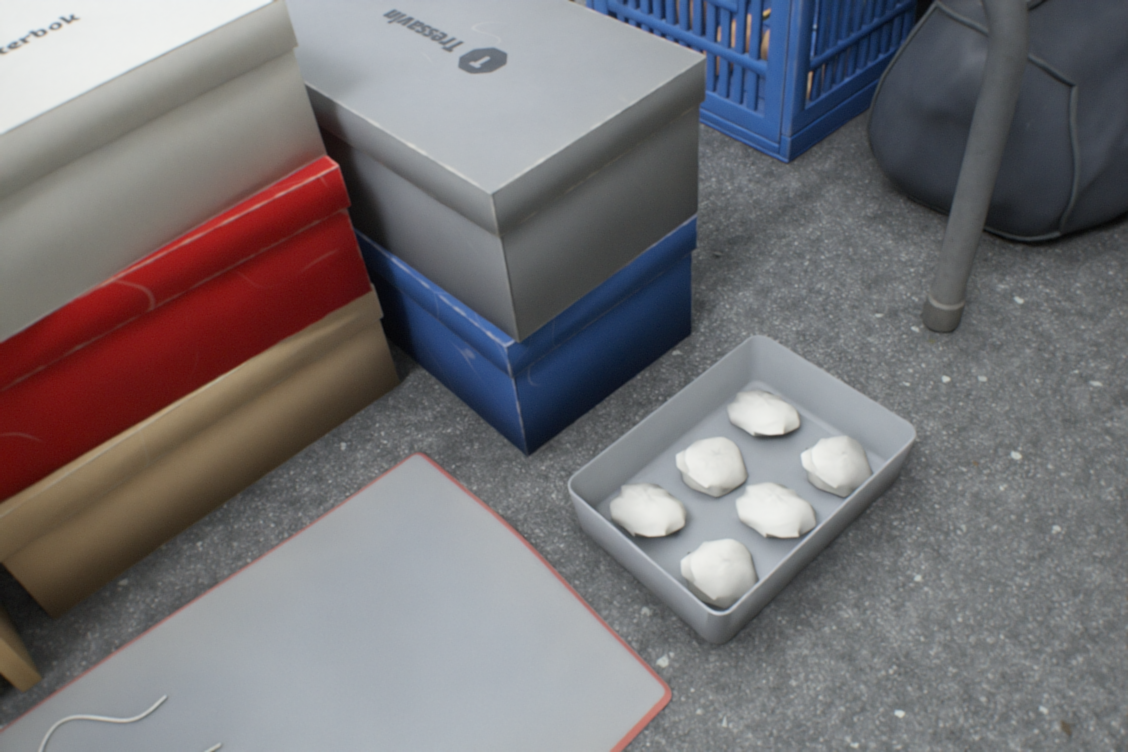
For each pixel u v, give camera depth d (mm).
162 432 660
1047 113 745
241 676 633
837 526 647
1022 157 765
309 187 635
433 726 598
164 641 655
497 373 691
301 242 657
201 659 644
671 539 675
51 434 609
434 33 690
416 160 600
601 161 611
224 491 730
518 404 695
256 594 674
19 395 581
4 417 582
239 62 571
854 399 695
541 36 673
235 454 719
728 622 593
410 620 650
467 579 667
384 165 638
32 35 568
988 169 676
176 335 632
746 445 726
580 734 586
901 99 816
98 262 570
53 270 552
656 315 762
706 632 611
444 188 593
